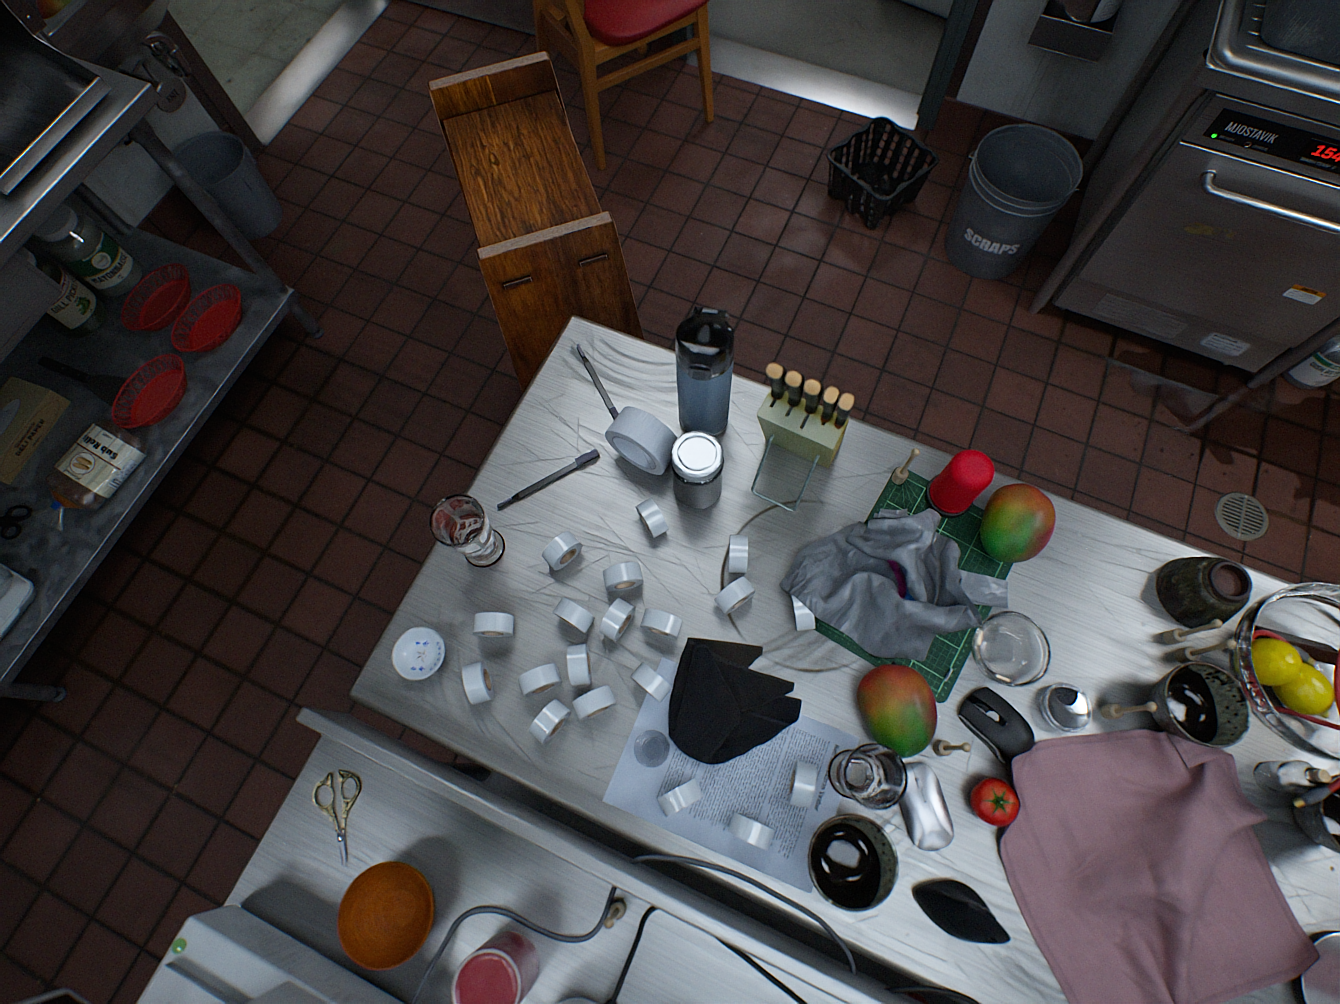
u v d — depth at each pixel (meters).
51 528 1.876
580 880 0.942
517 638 1.059
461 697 1.031
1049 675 1.019
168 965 0.815
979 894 0.922
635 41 2.180
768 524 1.112
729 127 2.608
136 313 2.091
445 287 2.385
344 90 2.736
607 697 0.981
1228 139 1.551
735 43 2.762
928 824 0.934
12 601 1.746
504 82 1.342
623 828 0.963
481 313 2.343
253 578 2.040
